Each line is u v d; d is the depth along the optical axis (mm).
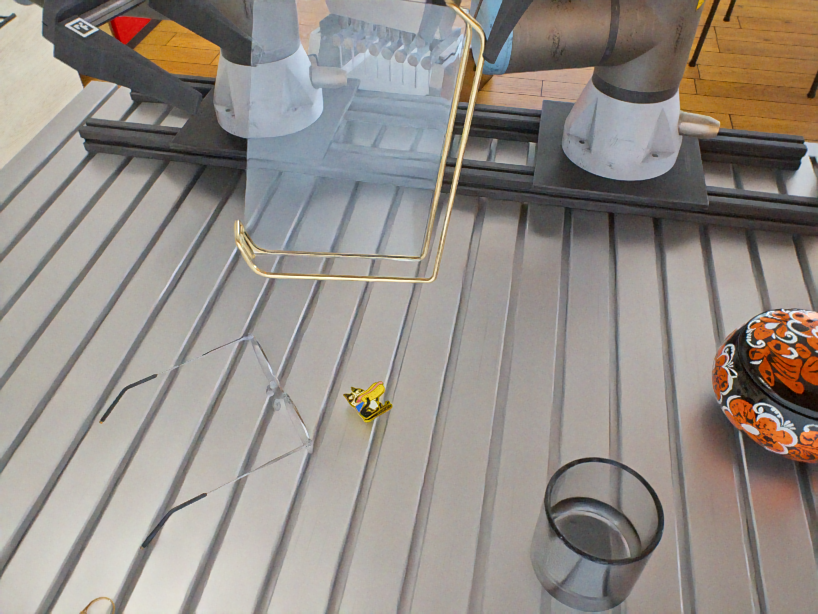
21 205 788
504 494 539
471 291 693
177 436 576
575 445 570
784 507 531
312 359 632
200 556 505
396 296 688
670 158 757
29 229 772
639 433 577
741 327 577
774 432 524
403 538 514
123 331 656
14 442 577
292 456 563
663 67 688
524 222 786
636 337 651
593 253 732
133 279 705
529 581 492
